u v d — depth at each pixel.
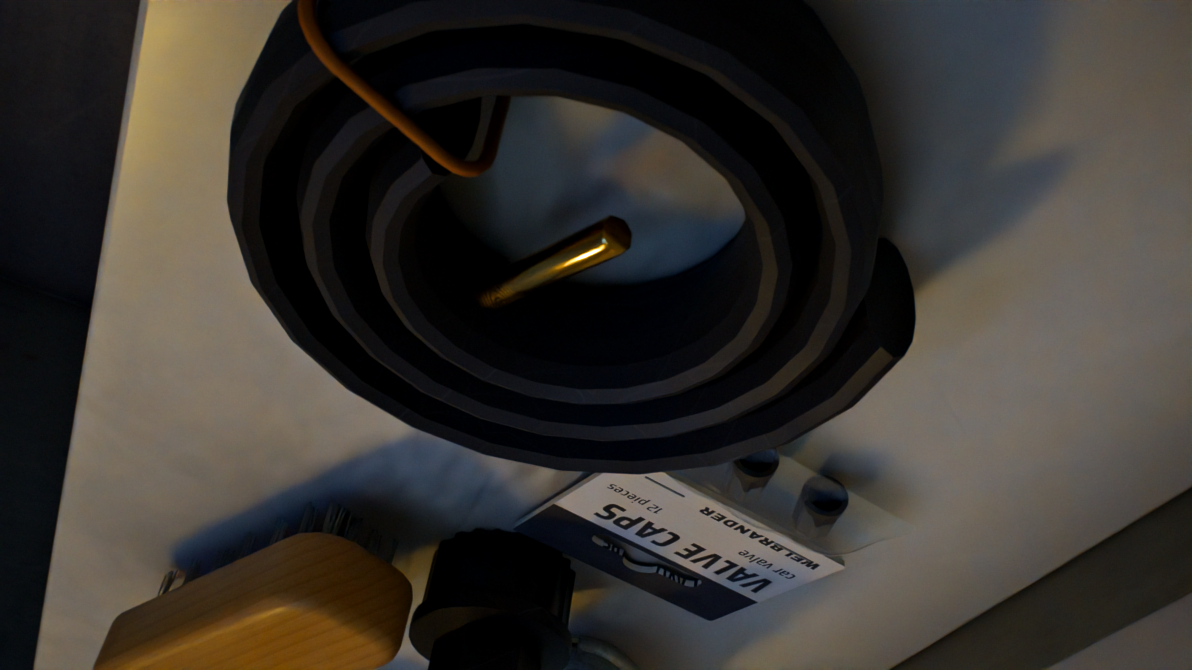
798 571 0.273
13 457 1.626
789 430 0.197
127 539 0.309
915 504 0.256
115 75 1.456
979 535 0.262
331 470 0.273
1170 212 0.187
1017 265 0.199
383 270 0.178
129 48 1.421
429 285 0.186
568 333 0.201
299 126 0.168
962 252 0.198
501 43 0.149
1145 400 0.222
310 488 0.280
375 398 0.204
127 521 0.302
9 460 1.621
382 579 0.267
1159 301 0.202
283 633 0.262
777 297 0.173
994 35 0.167
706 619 0.302
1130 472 0.239
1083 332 0.210
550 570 0.283
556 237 0.206
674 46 0.142
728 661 0.324
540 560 0.281
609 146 0.189
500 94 0.151
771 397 0.190
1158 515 0.248
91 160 1.571
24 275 1.769
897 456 0.244
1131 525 0.254
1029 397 0.225
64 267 1.744
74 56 1.440
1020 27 0.165
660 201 0.197
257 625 0.260
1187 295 0.200
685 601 0.295
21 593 1.528
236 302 0.230
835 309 0.174
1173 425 0.226
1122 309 0.205
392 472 0.271
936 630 0.297
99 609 0.343
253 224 0.175
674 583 0.288
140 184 0.209
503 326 0.198
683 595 0.293
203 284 0.227
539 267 0.172
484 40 0.150
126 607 0.340
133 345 0.245
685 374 0.190
